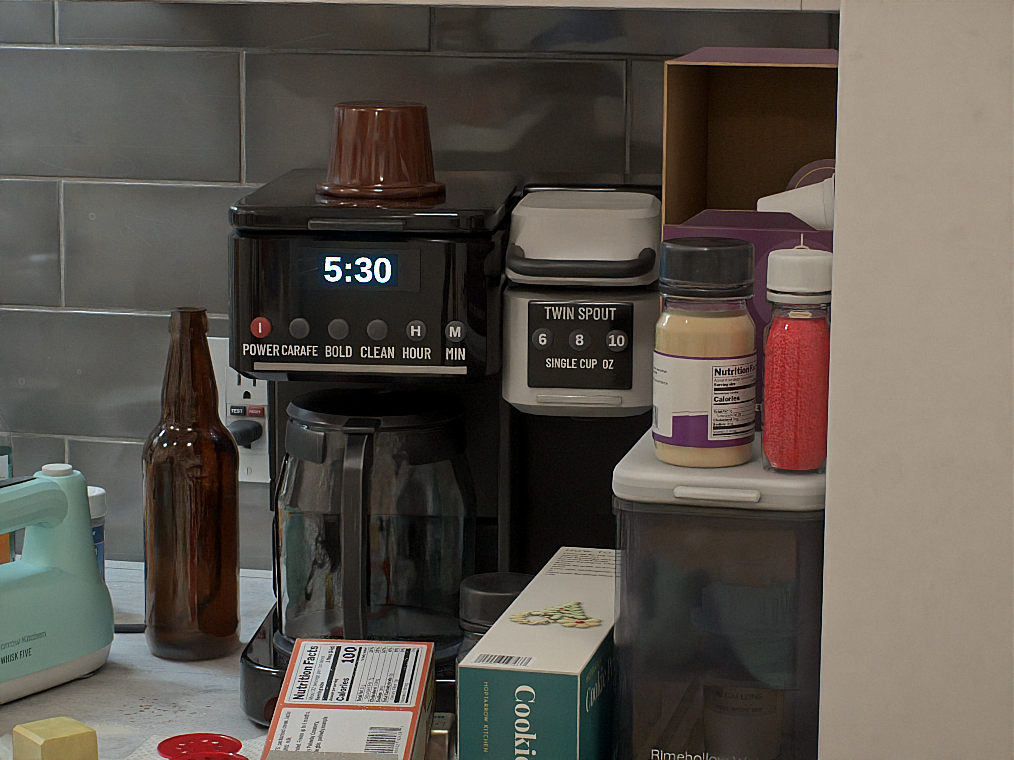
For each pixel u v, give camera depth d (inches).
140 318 82.52
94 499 77.28
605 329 64.39
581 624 56.34
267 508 82.66
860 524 50.04
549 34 78.11
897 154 48.70
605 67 77.90
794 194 57.30
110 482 83.69
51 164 82.29
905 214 48.86
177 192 81.54
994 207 48.47
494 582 63.14
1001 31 47.91
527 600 58.27
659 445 54.24
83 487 71.74
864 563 50.15
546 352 64.61
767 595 57.47
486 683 53.18
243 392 81.91
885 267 49.11
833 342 49.59
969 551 49.67
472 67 78.80
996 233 48.55
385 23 79.15
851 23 48.48
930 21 48.16
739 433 53.78
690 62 56.53
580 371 64.62
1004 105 48.12
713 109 62.85
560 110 78.43
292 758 58.18
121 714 68.76
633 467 53.83
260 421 81.95
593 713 54.45
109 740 66.60
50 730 62.46
